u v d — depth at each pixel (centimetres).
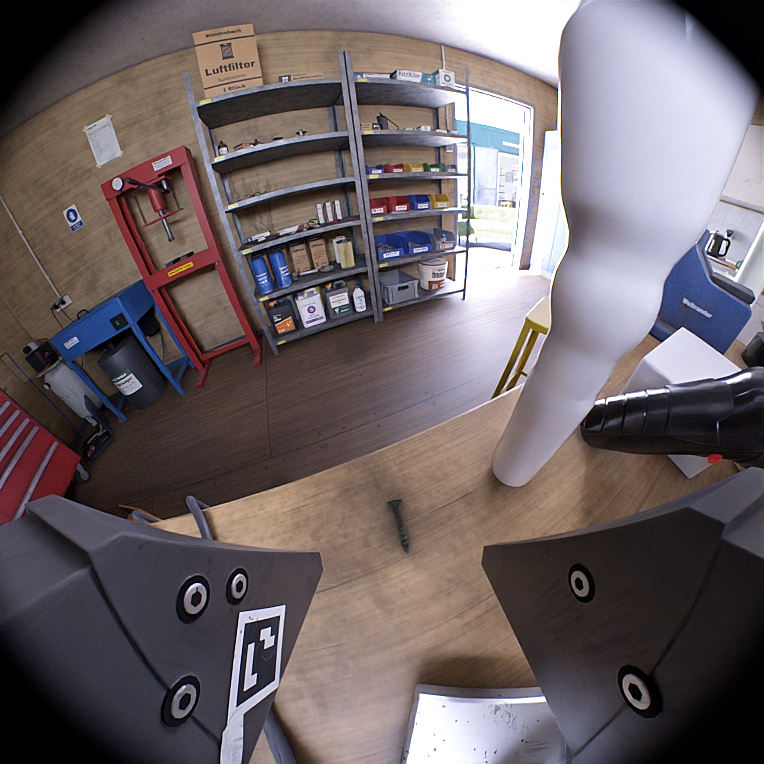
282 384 156.0
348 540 11.9
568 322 6.1
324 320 187.8
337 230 179.6
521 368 113.0
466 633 7.6
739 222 63.7
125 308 103.5
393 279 223.5
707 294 14.8
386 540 11.7
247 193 133.1
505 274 270.2
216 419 137.3
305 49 76.6
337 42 78.4
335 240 170.1
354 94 86.7
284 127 111.9
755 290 12.6
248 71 61.4
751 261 12.0
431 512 12.7
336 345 182.8
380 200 161.4
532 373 9.0
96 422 139.3
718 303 13.8
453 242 186.0
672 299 19.6
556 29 52.1
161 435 129.5
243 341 178.0
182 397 157.5
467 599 8.9
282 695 5.5
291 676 6.3
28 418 61.5
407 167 136.5
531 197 216.9
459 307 210.1
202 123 87.0
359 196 131.7
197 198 100.7
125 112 56.5
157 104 64.2
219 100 64.4
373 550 11.4
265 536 12.0
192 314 168.3
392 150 149.1
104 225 92.0
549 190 195.7
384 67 99.6
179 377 157.9
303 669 6.6
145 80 50.1
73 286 98.7
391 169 130.7
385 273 216.4
